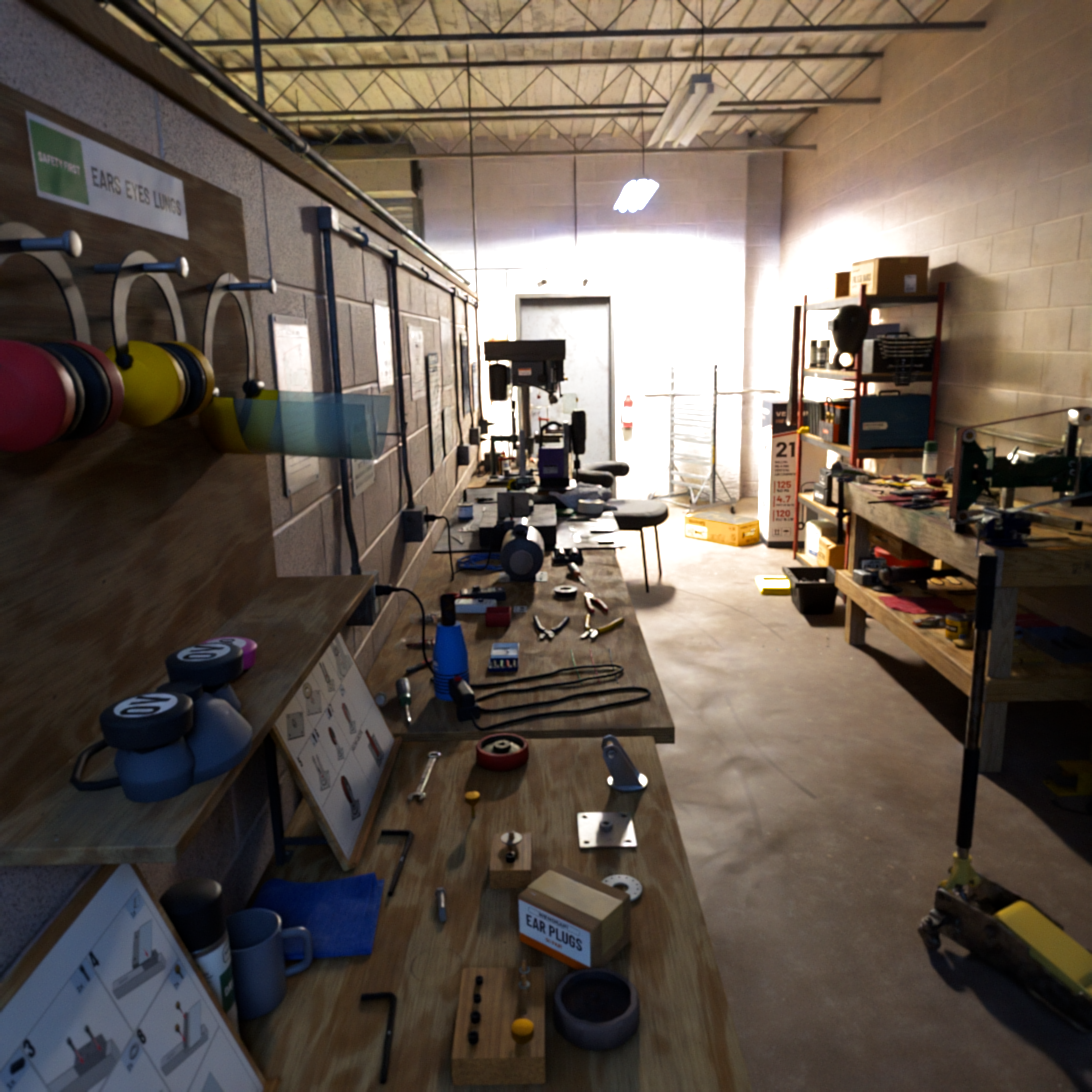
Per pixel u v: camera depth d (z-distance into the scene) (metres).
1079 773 3.242
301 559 1.632
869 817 3.147
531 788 1.580
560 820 1.472
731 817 3.168
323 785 1.370
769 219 8.952
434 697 1.999
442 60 6.161
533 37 4.788
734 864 2.885
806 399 6.315
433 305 3.707
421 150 8.610
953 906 2.444
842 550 6.123
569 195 8.707
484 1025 0.987
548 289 8.901
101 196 0.893
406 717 1.895
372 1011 1.058
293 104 7.291
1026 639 3.704
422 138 8.587
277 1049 1.004
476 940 1.180
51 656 0.785
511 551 2.879
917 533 3.875
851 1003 2.272
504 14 5.434
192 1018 0.876
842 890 2.736
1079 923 2.558
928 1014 2.229
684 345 9.027
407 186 8.249
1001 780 3.385
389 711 1.928
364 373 2.246
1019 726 3.844
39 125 0.785
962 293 5.126
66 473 0.816
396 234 2.733
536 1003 1.018
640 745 1.738
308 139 8.510
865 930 2.549
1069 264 4.081
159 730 0.706
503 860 1.309
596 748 1.729
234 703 0.858
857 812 3.182
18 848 0.666
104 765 0.796
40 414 0.645
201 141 1.195
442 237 8.788
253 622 1.204
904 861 2.879
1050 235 4.227
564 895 1.155
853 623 4.884
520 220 8.756
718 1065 0.968
